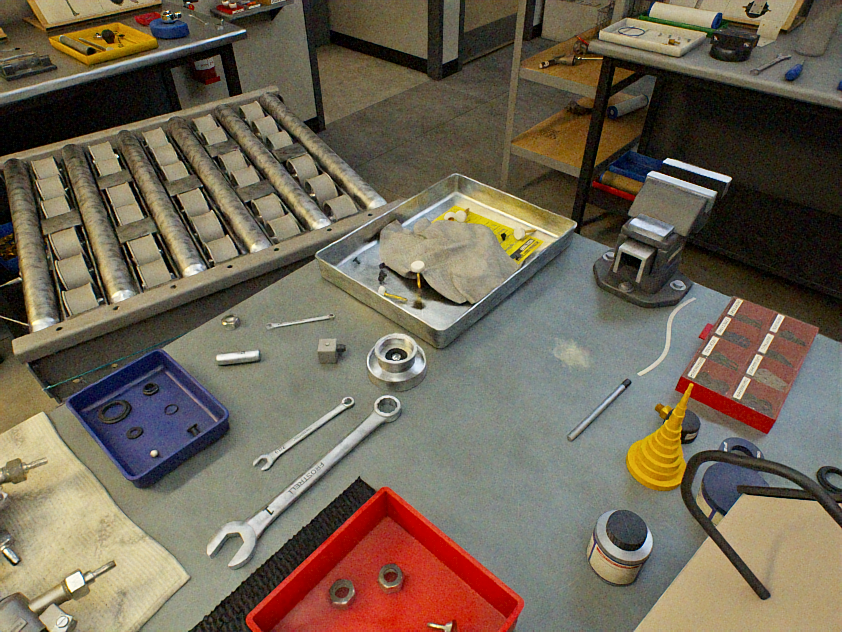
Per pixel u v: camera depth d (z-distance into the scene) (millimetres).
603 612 641
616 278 1045
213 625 629
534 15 4821
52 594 611
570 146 2824
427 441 807
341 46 4848
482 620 624
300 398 866
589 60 2657
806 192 2482
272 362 921
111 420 830
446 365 913
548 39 4926
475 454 791
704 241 2314
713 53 1958
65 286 1390
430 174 3249
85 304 1313
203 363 921
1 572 680
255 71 3150
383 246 1143
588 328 973
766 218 2430
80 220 1569
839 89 1739
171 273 1416
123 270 1378
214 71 2863
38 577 674
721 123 2567
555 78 2522
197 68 2814
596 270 1065
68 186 1861
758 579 451
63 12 2230
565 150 2794
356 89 4166
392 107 3930
